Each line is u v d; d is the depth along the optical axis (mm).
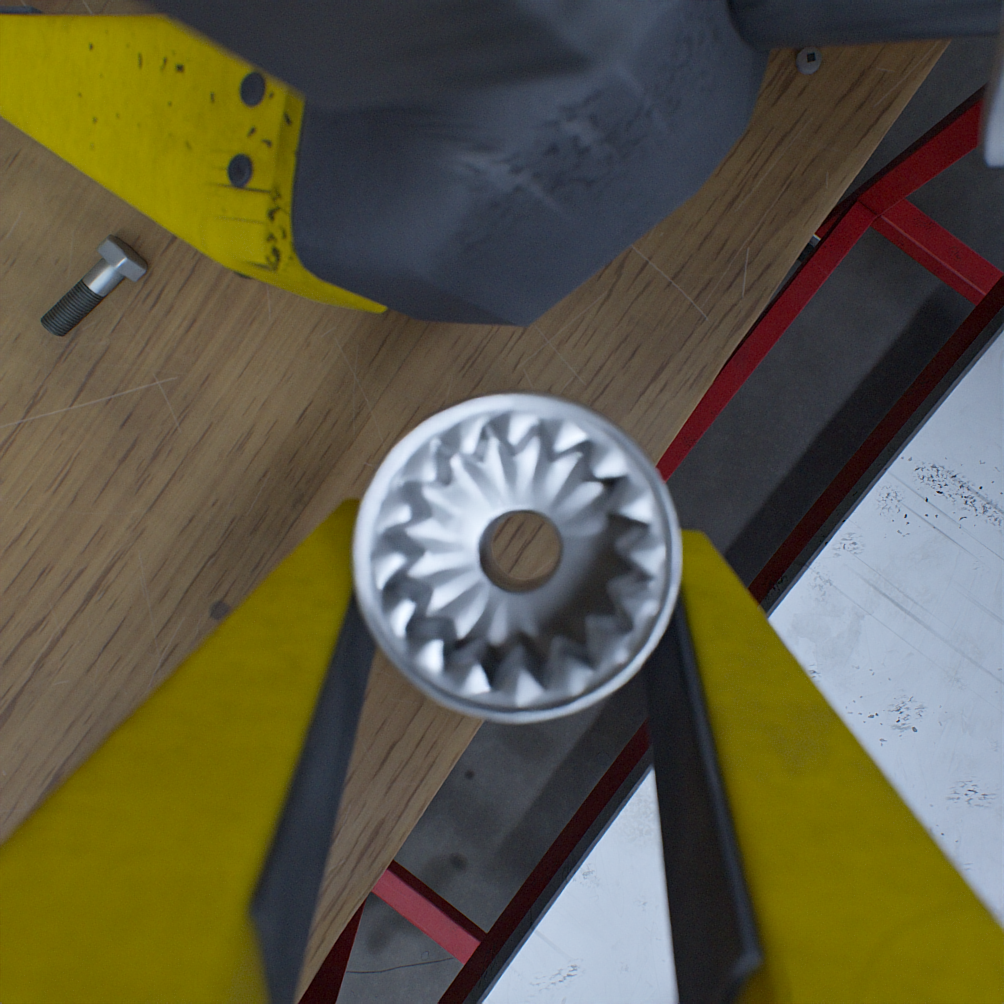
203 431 236
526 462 82
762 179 240
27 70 149
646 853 349
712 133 113
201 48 125
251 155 120
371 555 70
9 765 235
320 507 237
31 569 235
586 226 115
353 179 106
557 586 82
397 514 70
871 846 62
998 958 56
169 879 55
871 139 241
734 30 106
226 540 236
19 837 57
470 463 83
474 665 70
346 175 107
